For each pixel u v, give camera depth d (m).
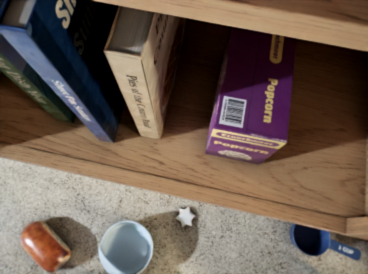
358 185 0.413
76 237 0.830
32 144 0.429
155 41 0.260
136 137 0.433
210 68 0.468
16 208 0.853
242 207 0.402
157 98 0.331
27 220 0.843
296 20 0.130
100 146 0.429
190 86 0.458
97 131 0.384
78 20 0.254
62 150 0.427
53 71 0.235
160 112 0.375
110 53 0.229
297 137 0.434
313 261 0.813
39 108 0.446
